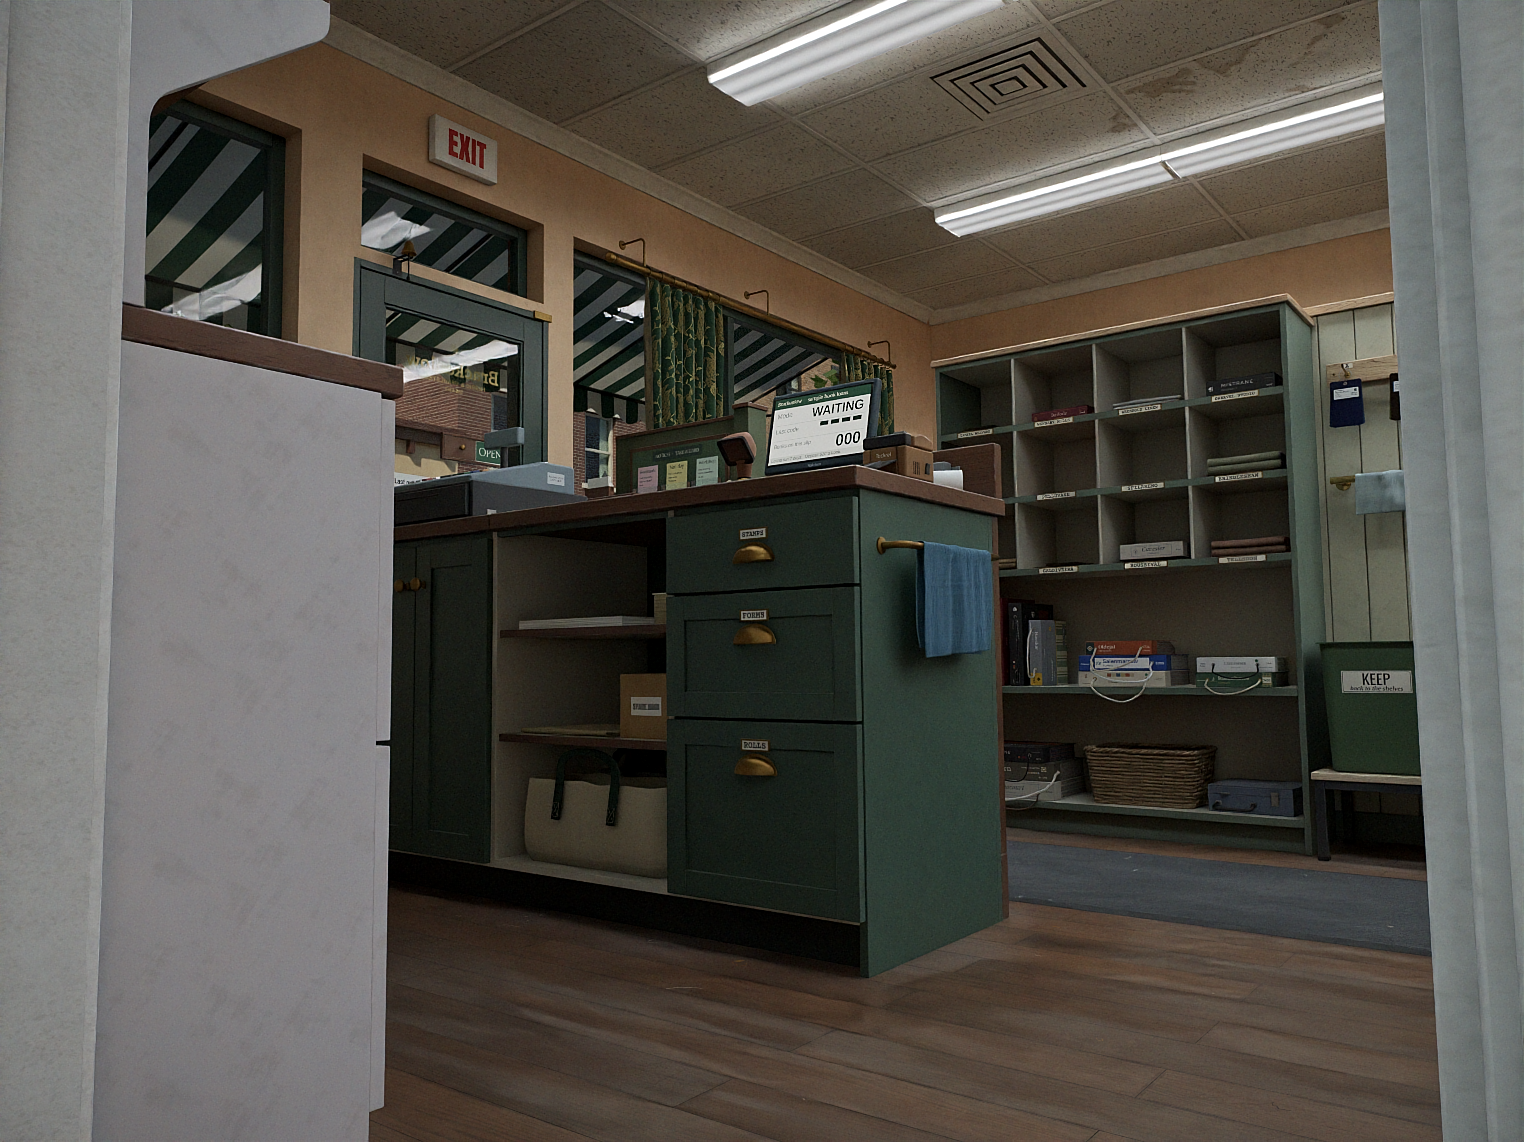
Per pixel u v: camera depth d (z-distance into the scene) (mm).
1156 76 4735
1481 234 175
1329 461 3501
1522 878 167
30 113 819
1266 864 3045
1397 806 3336
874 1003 1855
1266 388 3309
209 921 1054
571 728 2624
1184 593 3731
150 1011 1009
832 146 5336
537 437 5001
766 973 2039
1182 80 4771
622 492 5303
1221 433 3688
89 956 824
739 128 5152
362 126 4377
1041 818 3687
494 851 2633
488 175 4803
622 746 2411
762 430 4921
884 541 2117
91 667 830
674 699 2290
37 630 803
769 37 4402
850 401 2566
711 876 2204
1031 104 4930
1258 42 4484
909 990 1925
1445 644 221
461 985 1986
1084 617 3935
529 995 1921
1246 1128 1353
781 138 5256
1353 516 3451
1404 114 231
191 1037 1036
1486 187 175
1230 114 5072
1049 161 5533
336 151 4281
